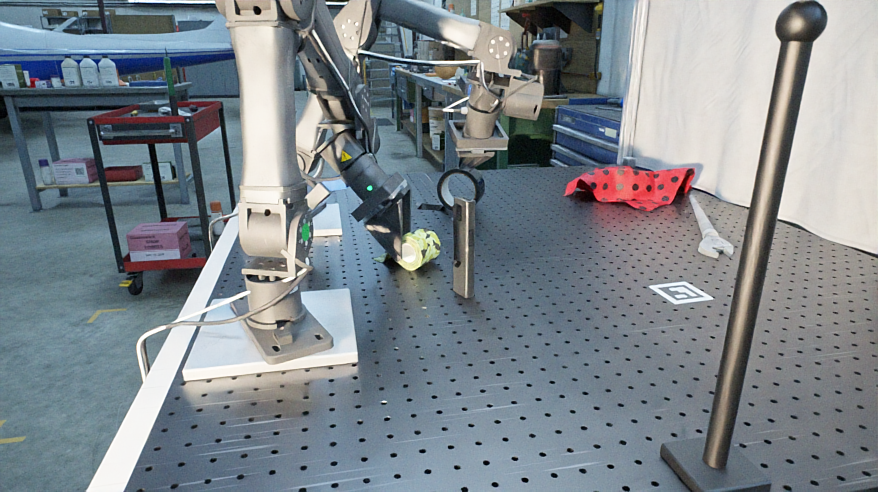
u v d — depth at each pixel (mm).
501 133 1058
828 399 556
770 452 484
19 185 5195
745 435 505
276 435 506
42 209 4397
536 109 990
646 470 463
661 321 715
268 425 520
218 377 596
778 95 356
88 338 2449
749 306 401
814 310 744
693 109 1371
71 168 4365
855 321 714
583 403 551
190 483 450
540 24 4053
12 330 2520
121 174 4465
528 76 982
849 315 730
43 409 1968
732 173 1248
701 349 649
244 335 655
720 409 433
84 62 4104
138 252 2853
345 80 781
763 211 378
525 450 487
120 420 1909
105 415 1935
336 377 595
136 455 486
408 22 949
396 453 483
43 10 14871
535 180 1477
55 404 1995
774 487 445
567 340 669
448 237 1034
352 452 485
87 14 15073
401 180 904
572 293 797
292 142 634
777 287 816
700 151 1369
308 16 618
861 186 955
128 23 13384
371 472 462
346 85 761
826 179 1021
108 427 1874
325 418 529
